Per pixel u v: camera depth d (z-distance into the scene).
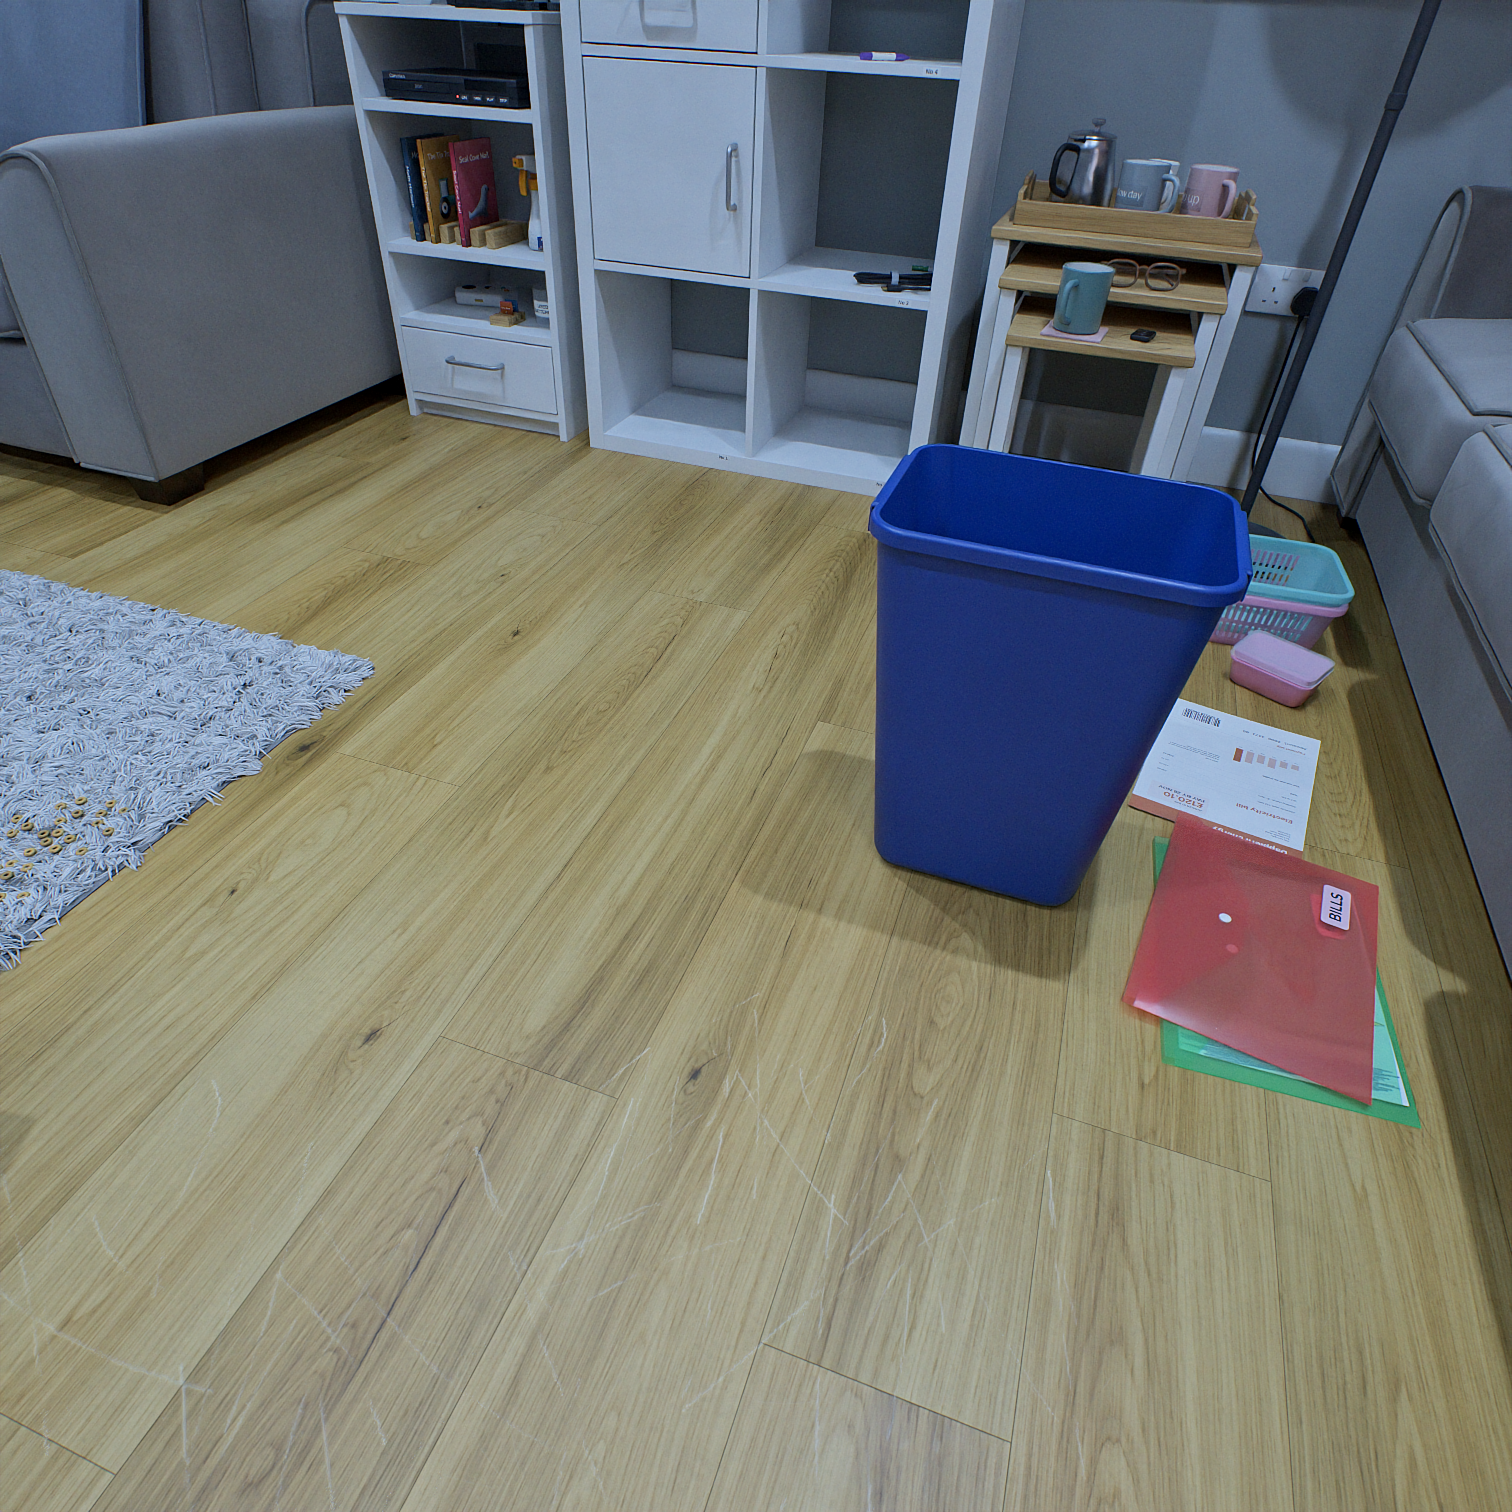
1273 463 2.078
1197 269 1.722
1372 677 1.528
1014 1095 0.910
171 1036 0.923
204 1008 0.950
